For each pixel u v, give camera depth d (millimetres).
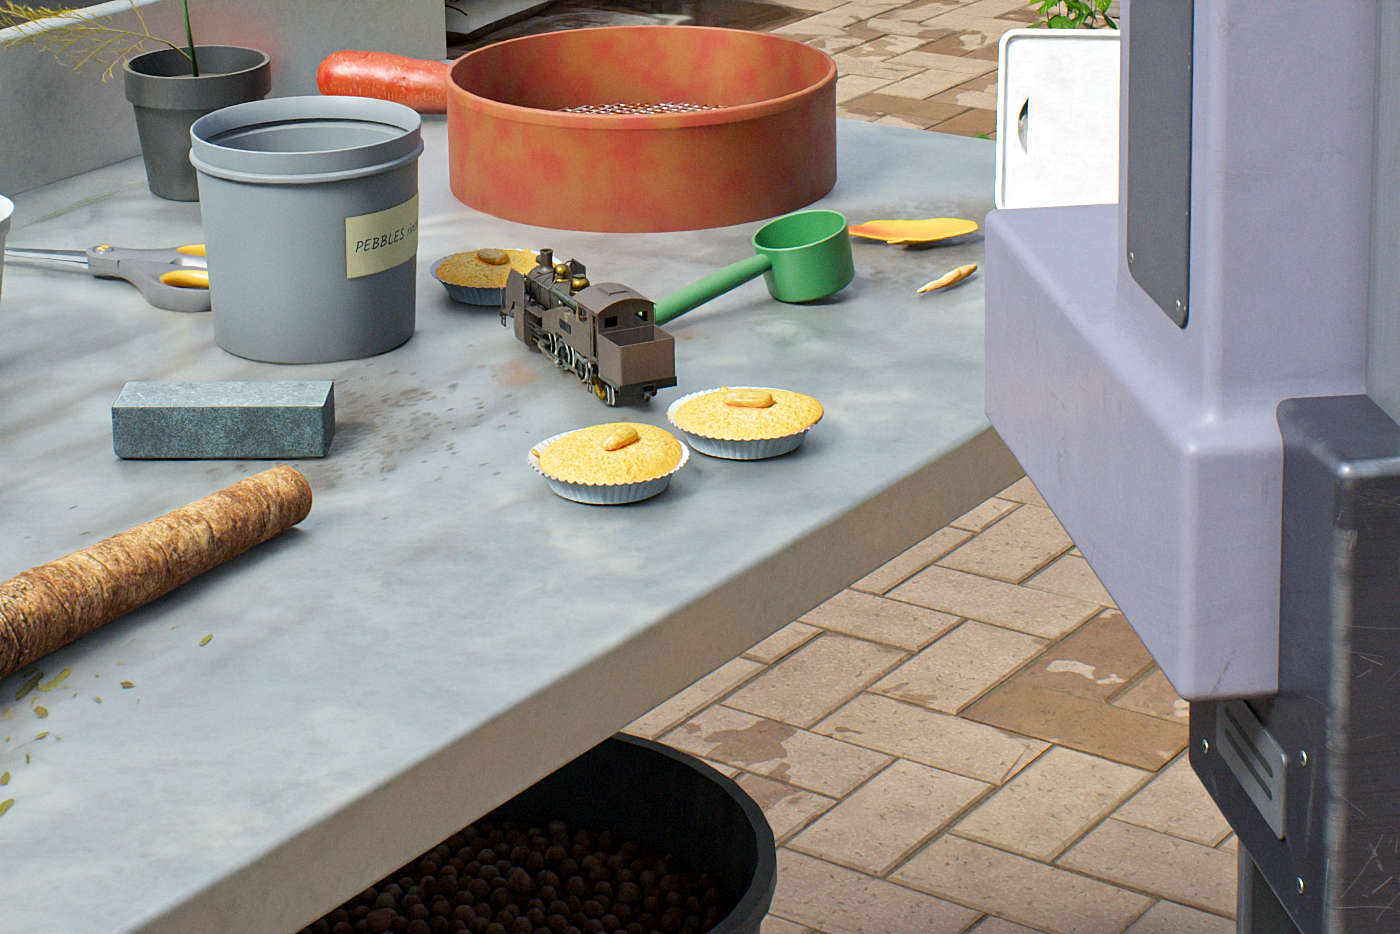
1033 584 3407
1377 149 970
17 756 1136
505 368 1550
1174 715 3077
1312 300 984
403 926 1749
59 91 1923
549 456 1379
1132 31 1050
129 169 1953
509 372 1544
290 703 1173
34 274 1735
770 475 1393
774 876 1708
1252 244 979
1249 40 965
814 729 3071
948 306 1626
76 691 1190
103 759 1131
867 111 5509
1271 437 984
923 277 1678
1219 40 965
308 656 1215
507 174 1805
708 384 1517
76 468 1429
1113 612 3326
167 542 1267
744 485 1382
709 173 1776
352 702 1172
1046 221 1230
